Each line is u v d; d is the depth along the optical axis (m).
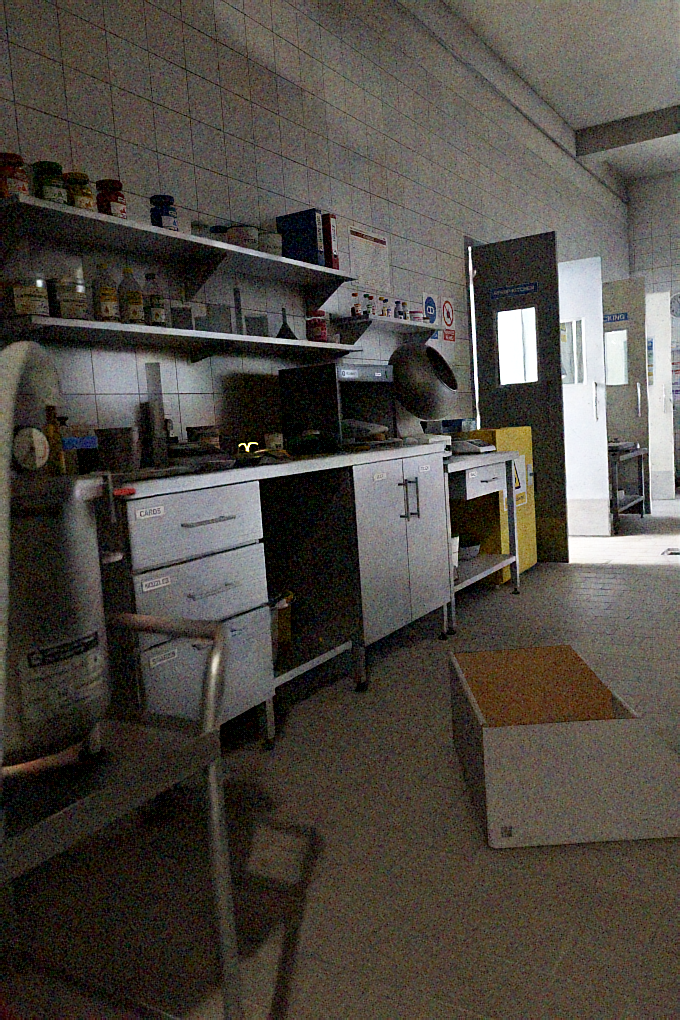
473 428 4.875
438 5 5.020
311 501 3.069
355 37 4.153
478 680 2.461
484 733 1.857
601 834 1.878
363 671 3.057
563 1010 1.365
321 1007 1.411
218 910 1.049
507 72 6.057
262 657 2.492
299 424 3.432
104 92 2.734
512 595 4.500
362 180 4.208
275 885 1.798
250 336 3.001
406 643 3.678
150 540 2.091
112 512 0.986
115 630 2.092
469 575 4.023
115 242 2.677
